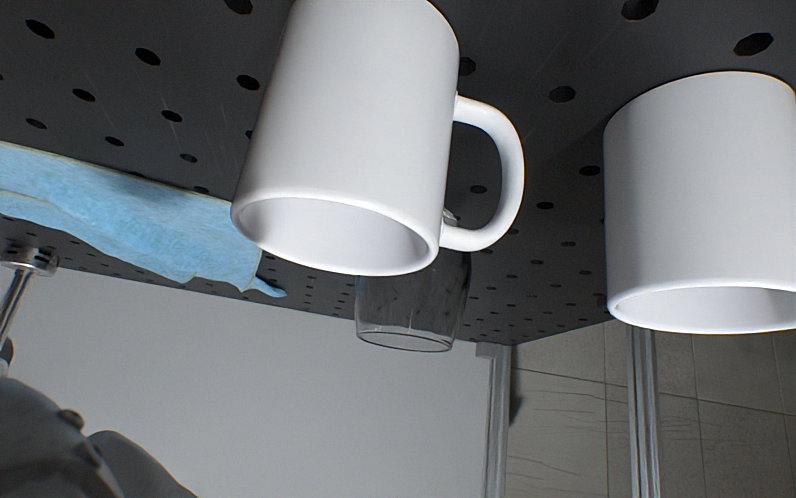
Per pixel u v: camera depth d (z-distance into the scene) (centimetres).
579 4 17.4
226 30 21.1
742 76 19.1
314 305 75.0
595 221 33.8
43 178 38.8
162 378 72.7
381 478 75.2
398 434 78.0
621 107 22.3
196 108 27.3
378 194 14.6
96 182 39.1
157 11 20.6
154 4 20.2
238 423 73.1
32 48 24.2
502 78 21.5
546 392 107.3
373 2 17.0
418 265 19.3
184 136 30.5
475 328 74.5
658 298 23.7
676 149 19.0
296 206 21.4
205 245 51.2
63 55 24.4
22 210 46.3
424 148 16.3
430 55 17.5
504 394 81.2
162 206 42.2
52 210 46.8
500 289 52.7
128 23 21.5
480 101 23.2
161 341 74.4
